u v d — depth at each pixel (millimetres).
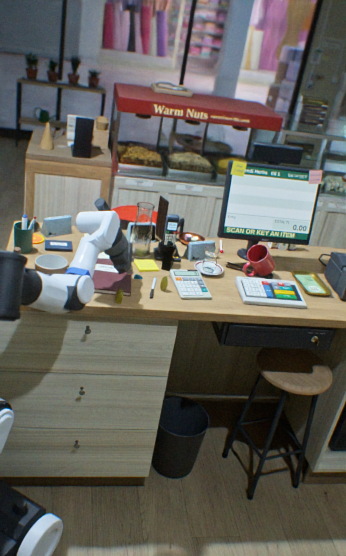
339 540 2107
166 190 3286
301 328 1819
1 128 6368
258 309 1788
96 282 1747
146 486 2196
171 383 2633
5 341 1697
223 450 2443
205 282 1902
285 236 2022
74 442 1958
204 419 2261
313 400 2101
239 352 2594
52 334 1709
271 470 2380
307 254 2275
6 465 1969
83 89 5941
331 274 2021
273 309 1804
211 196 3347
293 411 2481
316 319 1795
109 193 3244
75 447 1933
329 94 6692
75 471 2034
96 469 2044
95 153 3212
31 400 1832
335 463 2299
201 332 2502
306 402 2359
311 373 2056
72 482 2130
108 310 1663
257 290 1843
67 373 1796
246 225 1983
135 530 2007
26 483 2097
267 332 1802
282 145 1946
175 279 1847
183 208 3367
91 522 2008
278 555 2007
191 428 2342
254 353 2610
